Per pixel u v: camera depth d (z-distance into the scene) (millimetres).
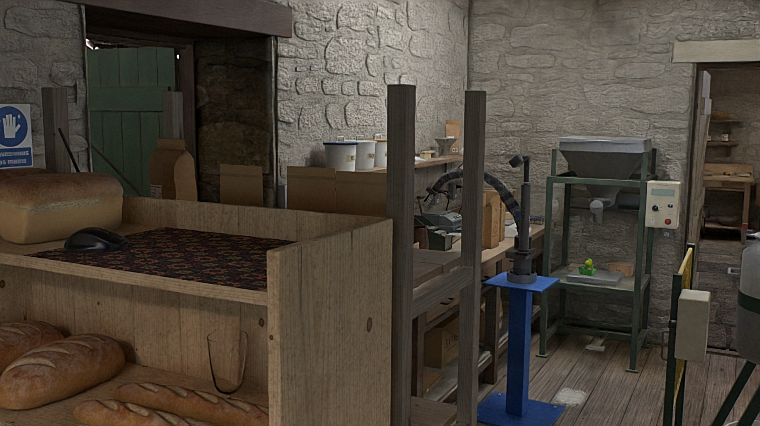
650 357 5154
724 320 6086
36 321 1645
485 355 4506
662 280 5334
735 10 4905
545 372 4841
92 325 1668
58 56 2391
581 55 5406
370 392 1256
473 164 1699
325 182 1700
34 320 1763
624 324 5504
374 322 1250
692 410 4244
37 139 2337
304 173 1722
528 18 5557
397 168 1336
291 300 1011
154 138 3809
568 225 5532
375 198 1584
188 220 1494
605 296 5550
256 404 1290
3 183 1313
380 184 1579
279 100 3536
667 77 5156
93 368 1452
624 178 4935
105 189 1422
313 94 3806
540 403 4292
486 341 4591
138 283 1109
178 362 1558
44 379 1365
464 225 1728
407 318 1388
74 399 1414
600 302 5573
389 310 1301
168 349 1566
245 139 3593
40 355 1397
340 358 1150
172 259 1201
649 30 5167
